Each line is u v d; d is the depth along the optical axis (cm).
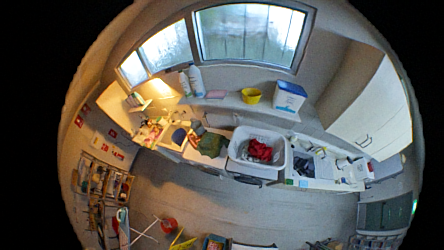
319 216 134.0
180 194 155.5
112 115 52.3
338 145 86.4
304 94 41.1
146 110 108.0
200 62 49.3
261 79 55.6
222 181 171.6
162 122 112.0
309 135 92.8
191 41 32.2
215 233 127.9
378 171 48.1
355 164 85.7
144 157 186.7
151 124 116.1
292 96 45.3
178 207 143.6
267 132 88.1
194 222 134.0
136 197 136.1
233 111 93.1
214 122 116.8
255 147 86.6
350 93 21.9
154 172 170.9
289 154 99.4
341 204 137.3
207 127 130.7
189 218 136.5
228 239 123.8
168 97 81.7
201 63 50.1
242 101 62.7
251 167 97.8
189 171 177.6
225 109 92.4
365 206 95.8
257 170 96.4
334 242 76.6
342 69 21.4
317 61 29.2
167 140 122.5
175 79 60.7
